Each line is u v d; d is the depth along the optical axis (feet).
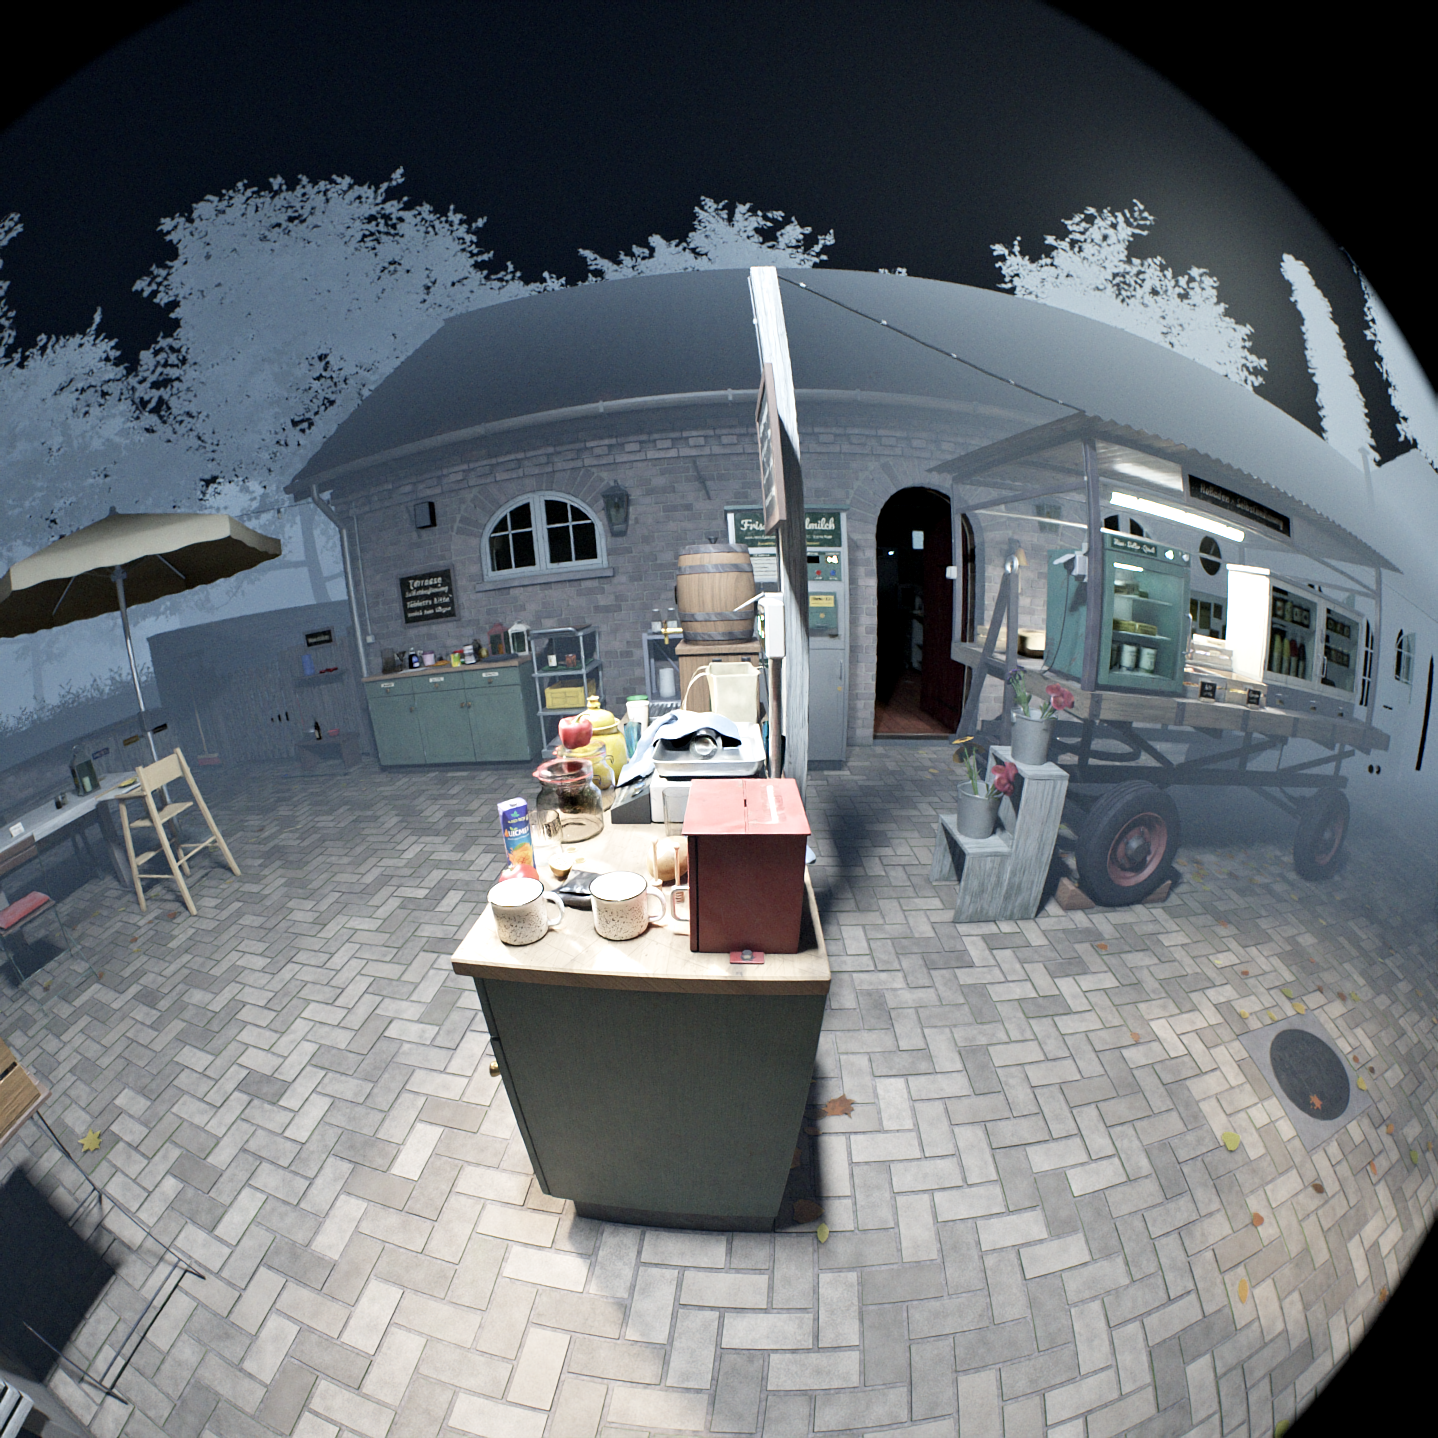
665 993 2.601
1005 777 5.915
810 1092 4.767
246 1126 4.486
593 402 11.057
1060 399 9.138
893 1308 2.626
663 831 3.968
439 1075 5.350
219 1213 3.435
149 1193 3.417
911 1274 2.846
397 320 51.369
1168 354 11.662
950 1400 1.770
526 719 14.167
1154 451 3.830
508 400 12.056
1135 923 5.937
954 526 8.758
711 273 16.987
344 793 14.452
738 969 2.501
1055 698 5.415
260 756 18.762
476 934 2.942
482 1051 5.678
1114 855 6.224
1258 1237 1.398
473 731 14.460
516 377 12.807
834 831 9.906
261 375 51.387
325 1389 2.130
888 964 6.333
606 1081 2.949
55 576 5.777
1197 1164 2.504
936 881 7.913
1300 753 10.219
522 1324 2.884
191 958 7.335
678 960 2.611
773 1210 3.297
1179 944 5.236
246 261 30.770
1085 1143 3.343
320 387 37.252
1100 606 4.896
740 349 11.517
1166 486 5.257
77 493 28.095
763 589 11.761
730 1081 2.779
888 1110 4.389
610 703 15.421
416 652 15.884
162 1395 1.525
